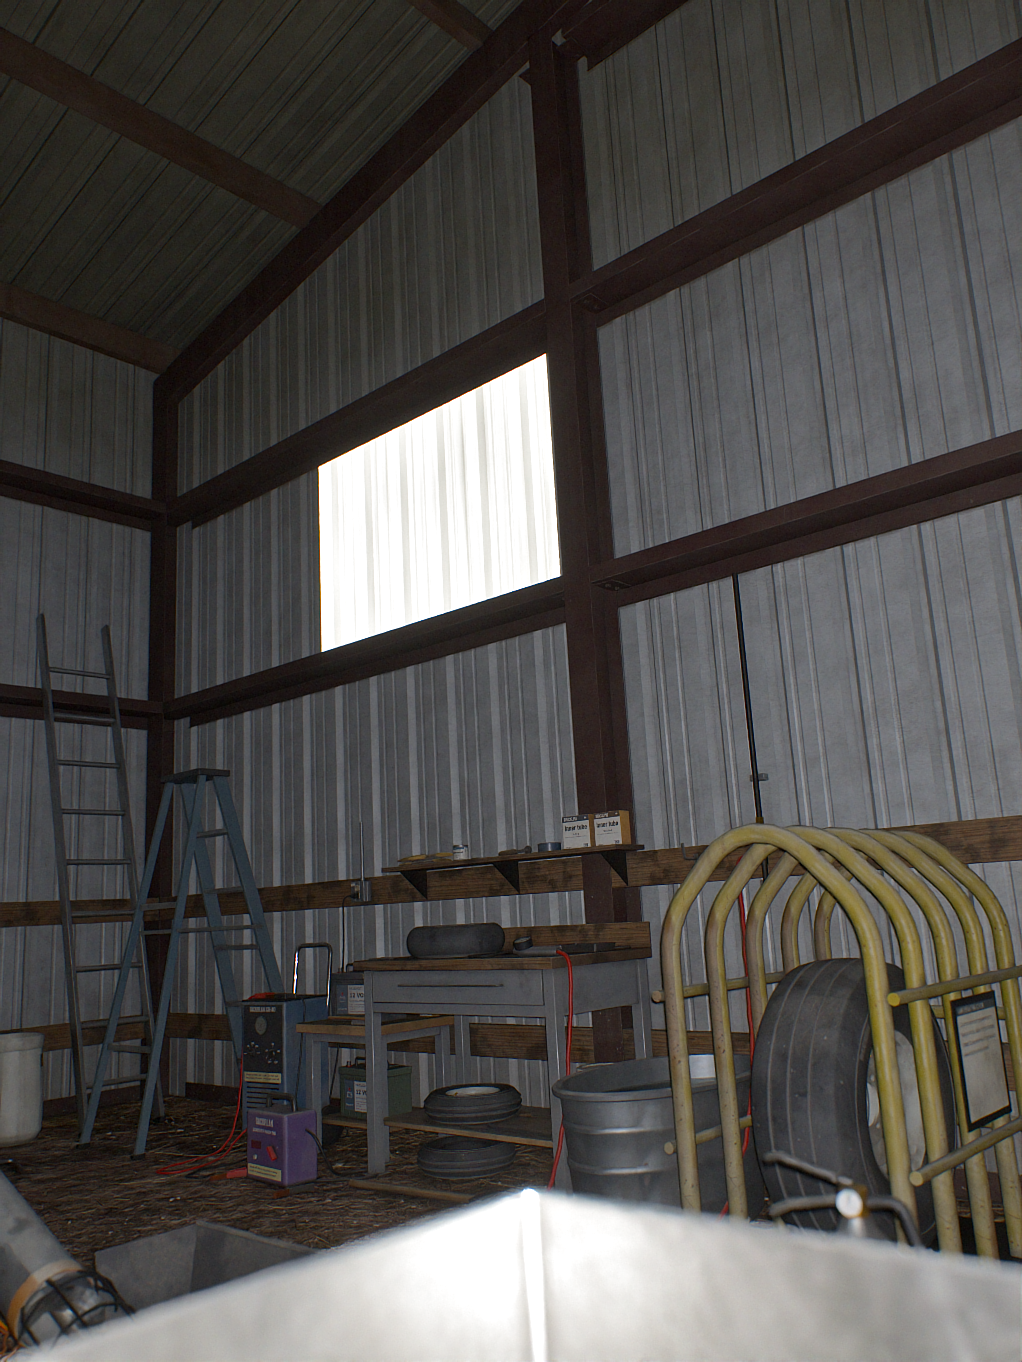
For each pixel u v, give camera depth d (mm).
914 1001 2791
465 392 5772
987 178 3989
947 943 2982
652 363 4949
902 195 4210
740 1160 3086
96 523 7227
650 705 4747
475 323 5816
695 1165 2926
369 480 6283
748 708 4100
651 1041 4229
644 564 4583
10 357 6990
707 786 4474
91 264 6983
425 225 6183
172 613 7506
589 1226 897
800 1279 770
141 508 7284
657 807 4652
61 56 5608
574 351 5148
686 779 4547
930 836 3635
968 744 3784
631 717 4779
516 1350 882
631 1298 854
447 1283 854
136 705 6967
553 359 5091
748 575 4465
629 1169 3226
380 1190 4084
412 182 6316
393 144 6146
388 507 6107
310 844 6246
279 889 6019
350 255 6643
